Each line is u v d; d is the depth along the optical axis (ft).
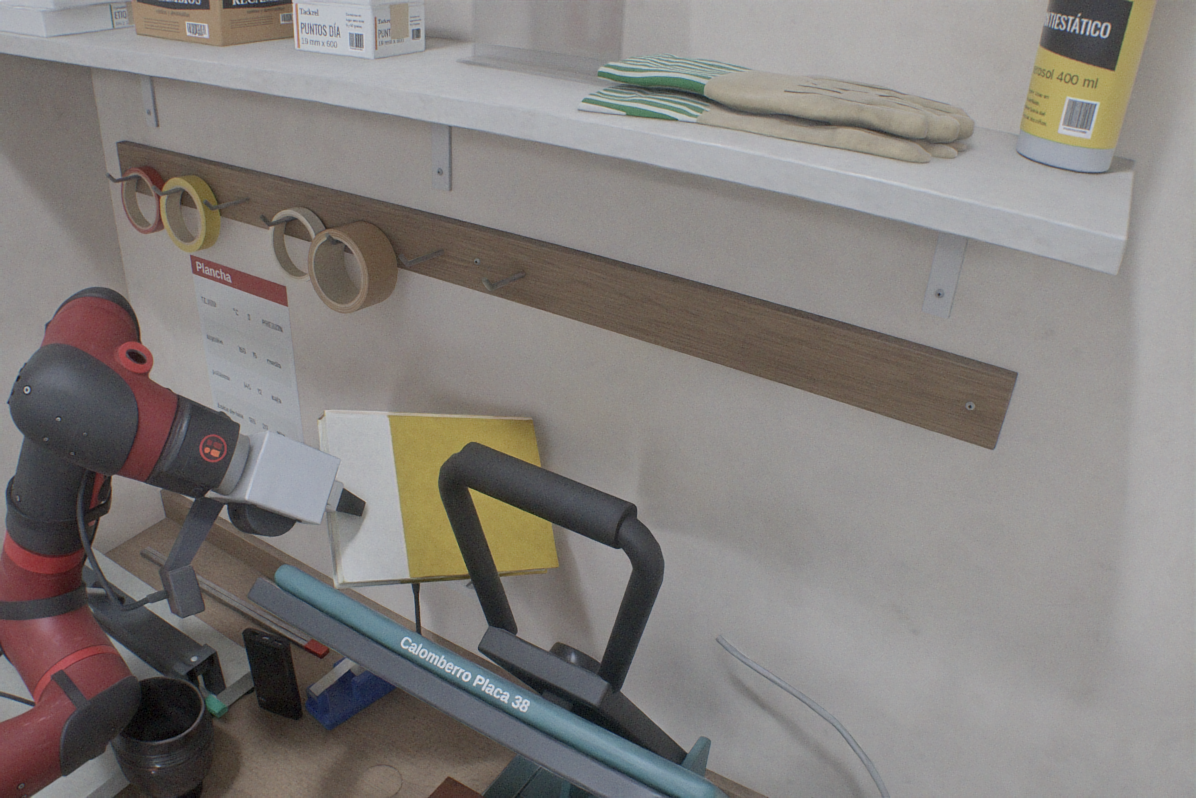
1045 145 1.854
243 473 2.550
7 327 4.066
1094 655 2.620
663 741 2.913
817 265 2.598
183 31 2.737
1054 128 1.826
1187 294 2.098
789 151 1.765
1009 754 2.927
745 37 2.424
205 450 2.380
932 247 2.400
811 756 3.408
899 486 2.748
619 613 2.090
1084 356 2.297
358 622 2.090
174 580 2.440
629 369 3.103
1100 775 2.771
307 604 2.132
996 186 1.666
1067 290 2.254
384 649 2.022
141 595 4.499
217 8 2.599
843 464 2.821
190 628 4.329
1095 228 1.478
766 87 1.979
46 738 2.780
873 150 1.790
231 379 4.388
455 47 2.747
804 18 2.320
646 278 2.848
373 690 4.143
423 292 3.458
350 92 2.205
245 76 2.376
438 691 1.941
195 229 4.064
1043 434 2.442
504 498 2.034
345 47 2.510
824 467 2.862
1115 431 2.330
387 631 2.058
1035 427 2.447
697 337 2.841
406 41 2.569
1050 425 2.421
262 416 4.371
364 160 3.339
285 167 3.578
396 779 3.821
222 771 3.766
